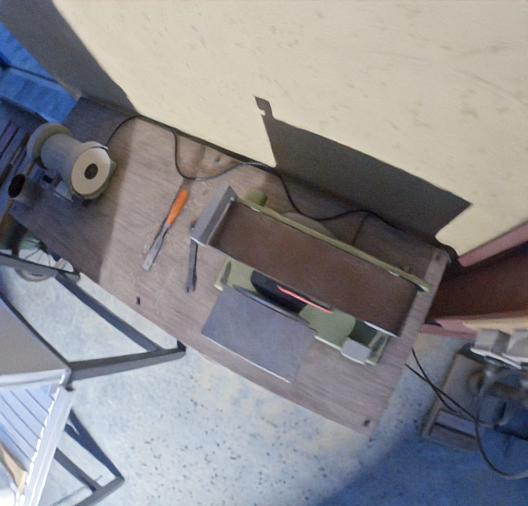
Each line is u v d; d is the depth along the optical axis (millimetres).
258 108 691
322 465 1403
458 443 1341
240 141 910
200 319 867
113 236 941
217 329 744
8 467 586
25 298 1660
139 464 1397
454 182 605
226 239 619
